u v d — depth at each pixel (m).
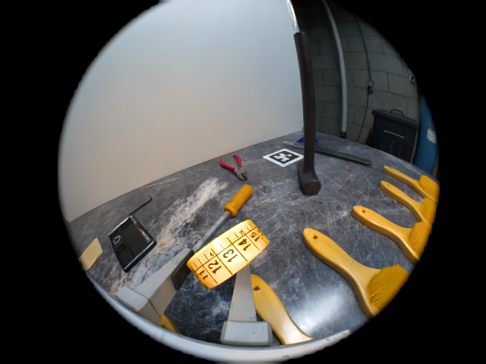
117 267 0.138
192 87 0.362
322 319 0.078
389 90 0.720
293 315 0.093
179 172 0.429
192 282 0.139
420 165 0.522
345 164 0.333
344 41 0.828
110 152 0.294
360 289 0.085
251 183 0.323
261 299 0.108
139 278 0.132
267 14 0.336
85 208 0.268
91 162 0.259
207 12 0.253
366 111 1.059
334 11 0.607
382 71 0.680
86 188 0.262
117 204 0.307
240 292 0.051
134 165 0.352
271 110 0.530
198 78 0.359
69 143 0.179
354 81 1.020
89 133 0.230
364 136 1.191
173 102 0.352
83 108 0.185
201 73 0.356
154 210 0.275
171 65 0.301
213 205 0.273
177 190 0.338
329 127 1.574
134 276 0.133
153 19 0.180
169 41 0.258
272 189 0.293
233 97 0.438
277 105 0.534
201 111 0.406
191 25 0.260
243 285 0.056
